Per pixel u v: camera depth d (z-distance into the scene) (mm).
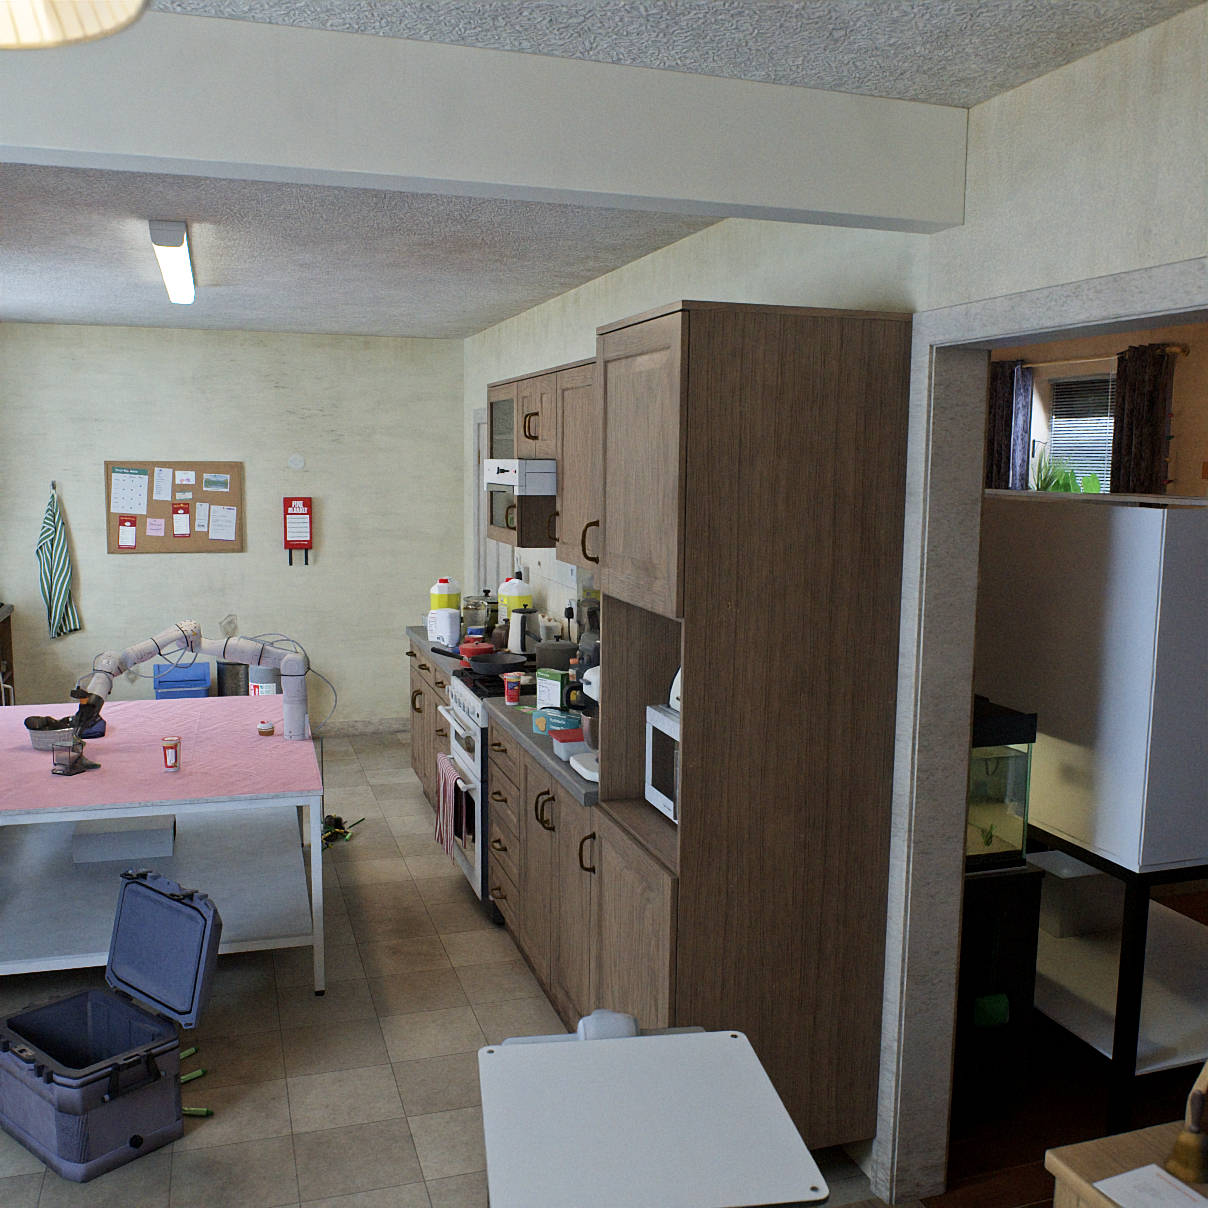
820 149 2363
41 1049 3220
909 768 2725
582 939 3325
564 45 2119
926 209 2454
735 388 2531
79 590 7016
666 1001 2672
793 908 2733
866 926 2803
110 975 3374
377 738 7551
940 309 2542
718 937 2681
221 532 7216
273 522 7322
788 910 2730
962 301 2502
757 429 2558
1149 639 2888
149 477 7049
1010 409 8264
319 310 6097
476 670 4795
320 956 3924
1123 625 2972
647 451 2696
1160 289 1946
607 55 2169
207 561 7227
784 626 2637
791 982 2756
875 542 2684
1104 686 3043
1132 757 2953
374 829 5714
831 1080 2826
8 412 6779
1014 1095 3226
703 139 2284
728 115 2294
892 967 2809
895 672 2742
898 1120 2830
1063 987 3539
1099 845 3075
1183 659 2904
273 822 5066
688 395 2502
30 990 3938
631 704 3170
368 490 7481
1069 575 3160
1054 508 3210
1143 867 2953
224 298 5648
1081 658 3123
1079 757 3140
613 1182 1516
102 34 843
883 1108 2860
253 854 4657
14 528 6864
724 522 2560
